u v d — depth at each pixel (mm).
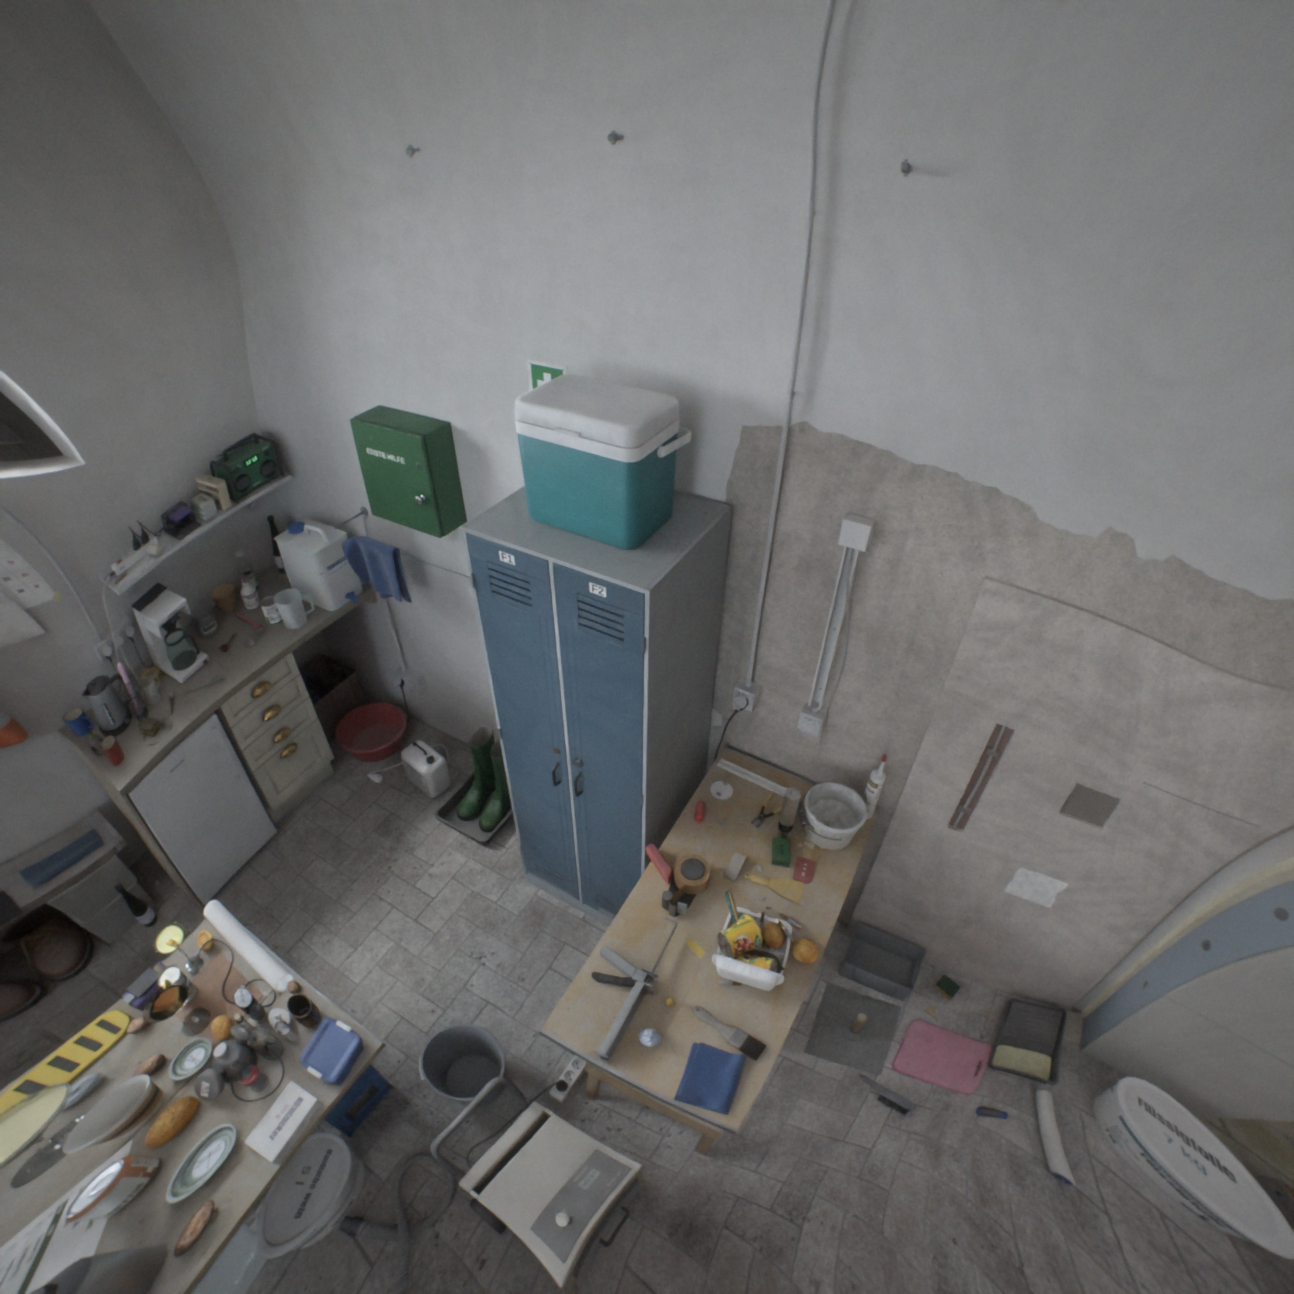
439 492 2499
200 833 2727
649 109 1475
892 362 1611
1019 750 2018
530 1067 2475
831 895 2187
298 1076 1696
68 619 2379
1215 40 1087
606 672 1969
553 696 2164
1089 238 1198
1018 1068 2354
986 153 1202
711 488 2060
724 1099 1692
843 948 2873
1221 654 1511
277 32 1847
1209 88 1097
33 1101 1562
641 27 1366
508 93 1591
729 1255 1925
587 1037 1839
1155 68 1102
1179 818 1811
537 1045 2545
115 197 2172
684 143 1507
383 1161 2097
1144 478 1423
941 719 2098
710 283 1715
